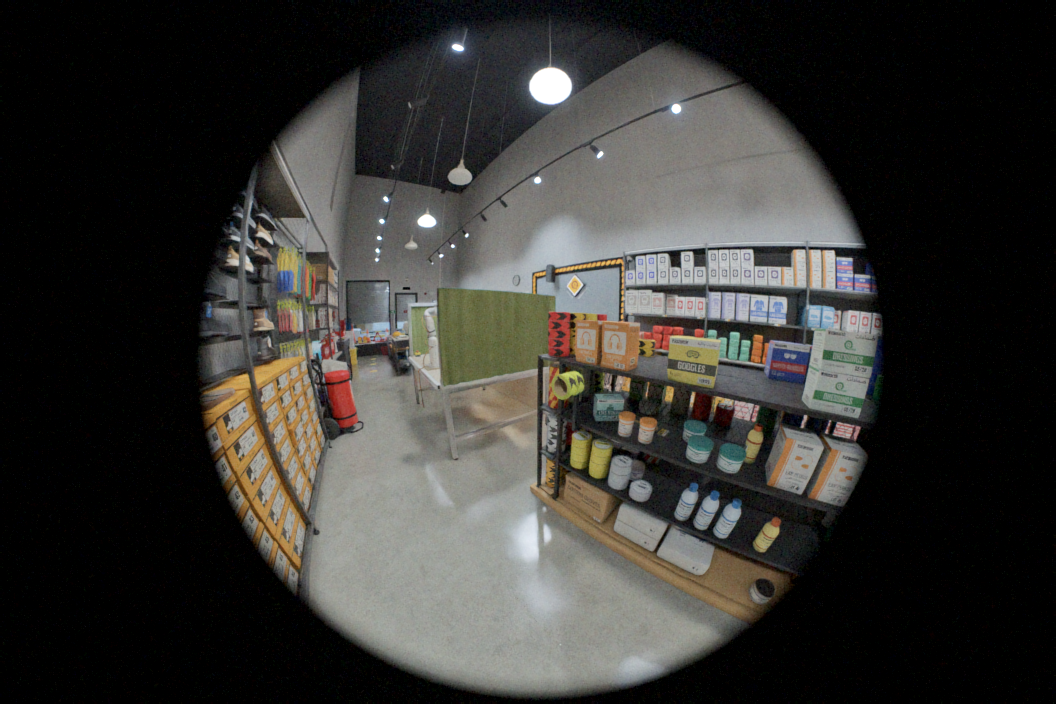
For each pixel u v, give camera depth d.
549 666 0.361
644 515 0.836
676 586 0.607
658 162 2.551
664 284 2.579
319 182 2.001
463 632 0.467
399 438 1.926
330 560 0.591
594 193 3.572
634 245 3.225
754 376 0.727
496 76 2.694
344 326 5.013
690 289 2.658
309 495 0.839
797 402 0.417
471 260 7.606
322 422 1.468
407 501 1.163
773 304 1.620
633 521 0.863
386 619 0.435
